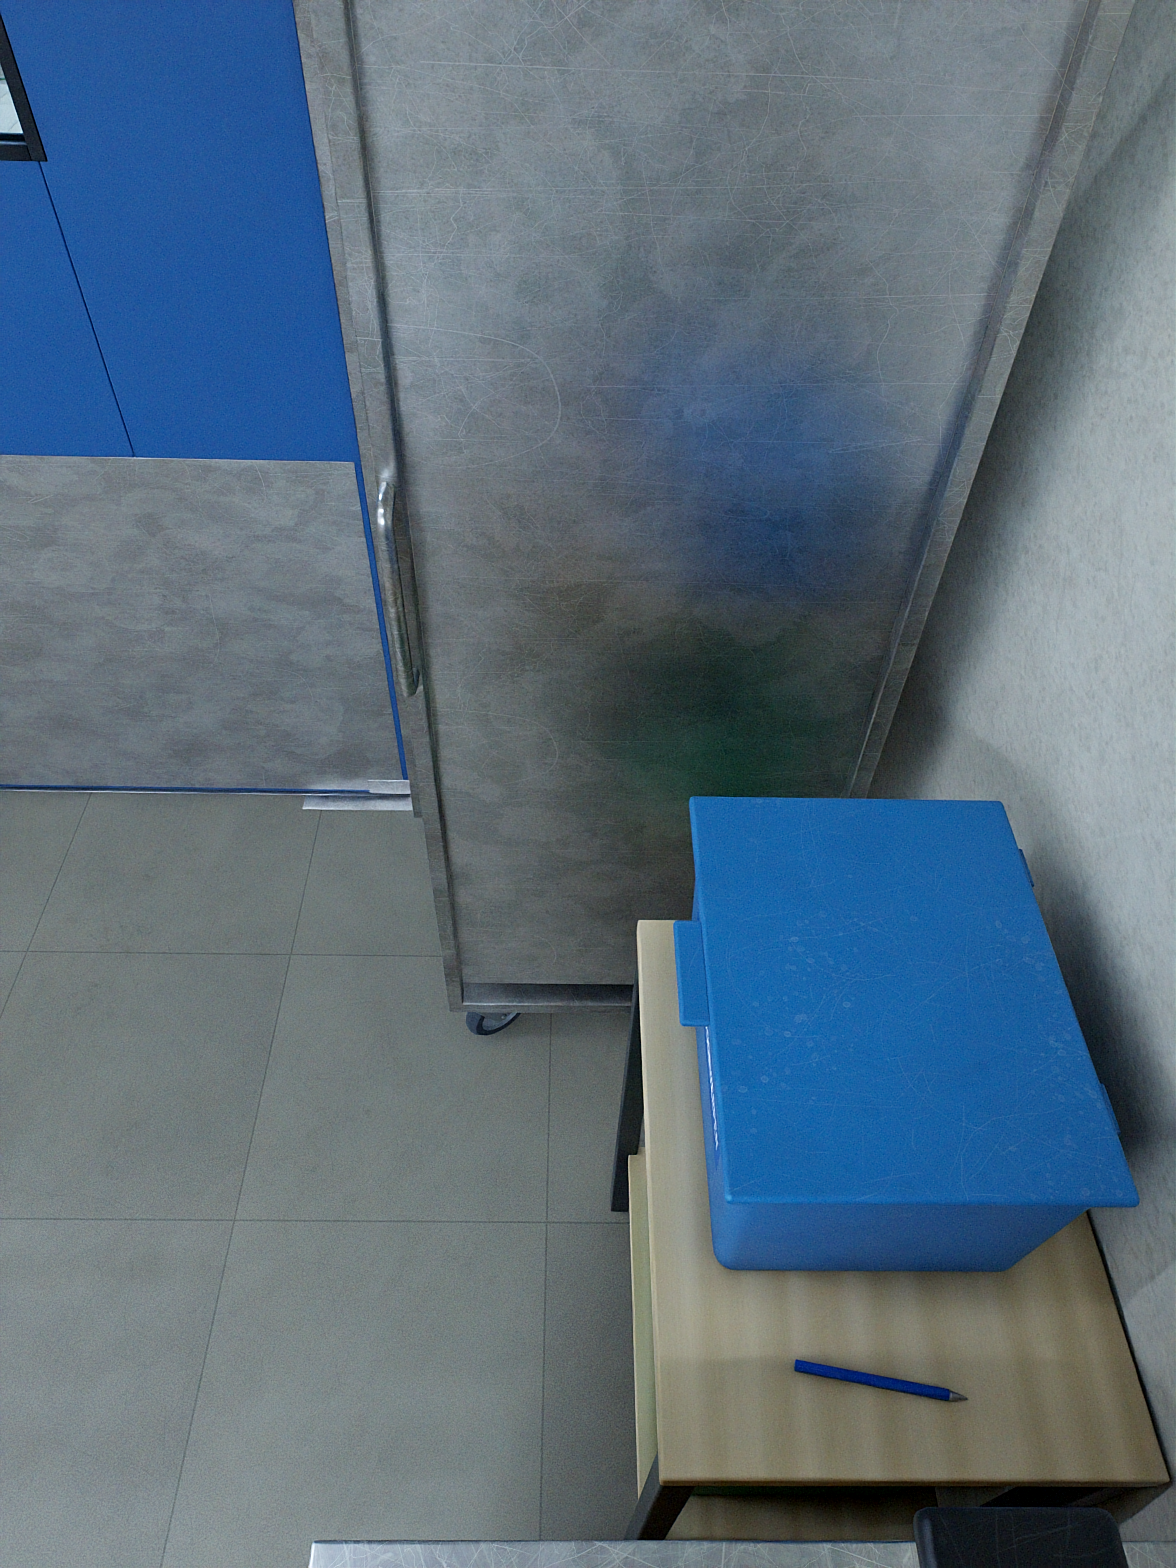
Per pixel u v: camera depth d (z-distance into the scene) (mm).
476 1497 1465
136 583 1875
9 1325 1594
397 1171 1762
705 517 1087
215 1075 1867
